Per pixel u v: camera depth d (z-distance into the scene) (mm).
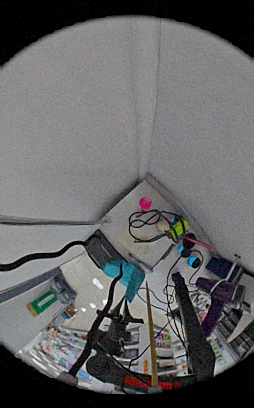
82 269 1106
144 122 142
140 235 351
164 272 287
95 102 60
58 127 59
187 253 264
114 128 140
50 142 68
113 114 103
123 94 65
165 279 274
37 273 256
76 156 137
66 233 336
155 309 210
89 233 379
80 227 427
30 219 56
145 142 213
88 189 264
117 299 873
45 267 337
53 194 152
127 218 377
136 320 78
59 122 54
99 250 346
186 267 274
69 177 164
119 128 148
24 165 51
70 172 156
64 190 178
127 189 545
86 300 862
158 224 296
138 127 171
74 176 176
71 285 992
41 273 322
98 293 932
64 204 212
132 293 170
